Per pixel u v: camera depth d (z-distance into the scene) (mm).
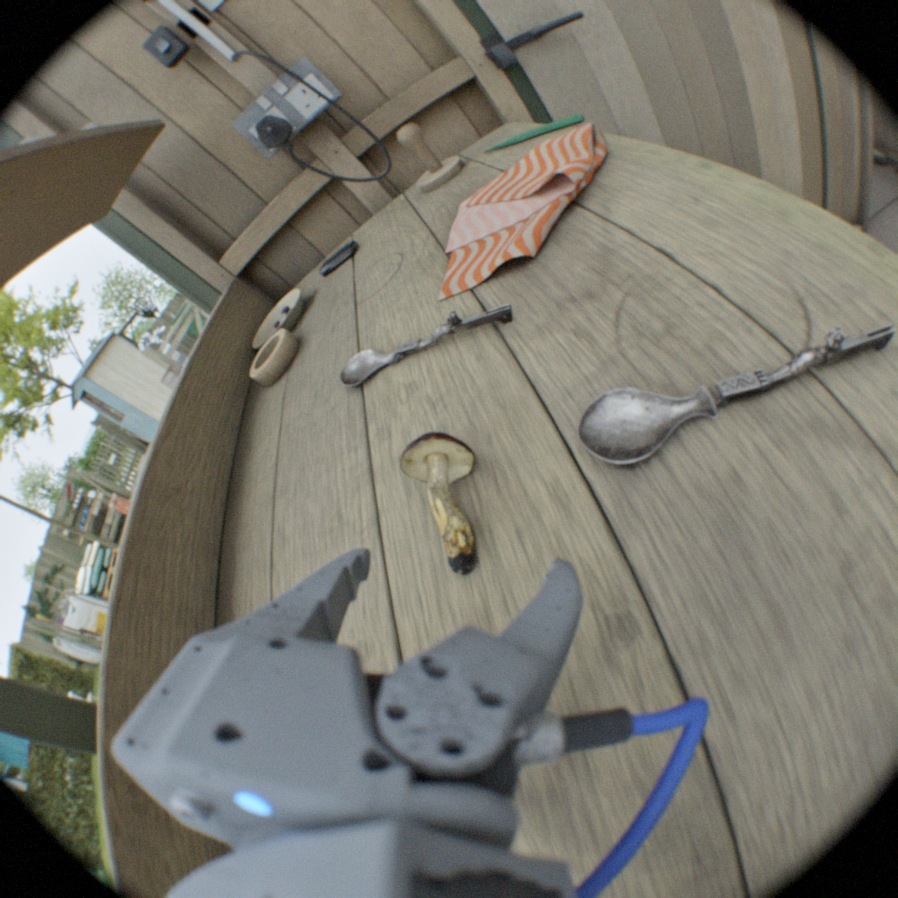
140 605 217
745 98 415
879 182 649
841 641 66
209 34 244
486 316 226
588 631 123
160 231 460
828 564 80
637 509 134
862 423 87
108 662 168
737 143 506
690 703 55
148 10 176
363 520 220
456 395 224
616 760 92
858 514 79
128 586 216
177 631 233
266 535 280
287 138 395
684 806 70
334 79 389
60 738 117
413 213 444
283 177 494
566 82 424
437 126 488
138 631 203
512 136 418
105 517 5494
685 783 75
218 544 319
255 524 299
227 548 314
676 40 339
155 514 272
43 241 232
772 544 97
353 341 343
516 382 201
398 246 406
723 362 135
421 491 204
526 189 286
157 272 513
